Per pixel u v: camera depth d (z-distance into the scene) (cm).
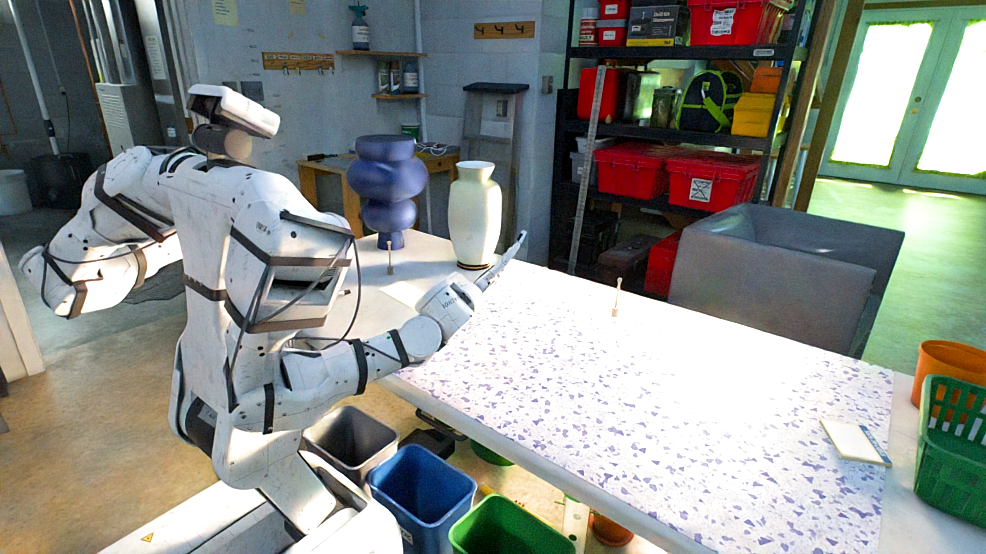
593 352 116.8
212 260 80.0
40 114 484.9
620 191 306.1
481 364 111.3
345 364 85.7
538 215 342.2
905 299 325.8
